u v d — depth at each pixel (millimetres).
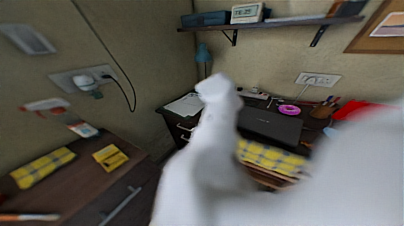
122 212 483
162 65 751
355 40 536
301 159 358
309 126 601
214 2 690
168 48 736
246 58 818
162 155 1182
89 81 443
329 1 506
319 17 422
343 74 642
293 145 495
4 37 318
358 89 656
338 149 89
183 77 957
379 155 67
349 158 78
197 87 321
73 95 474
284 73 772
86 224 364
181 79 948
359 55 570
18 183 375
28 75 372
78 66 452
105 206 396
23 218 301
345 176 70
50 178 393
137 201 539
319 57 641
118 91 604
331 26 549
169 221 128
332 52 605
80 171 408
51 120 454
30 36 346
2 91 347
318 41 602
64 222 300
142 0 528
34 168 419
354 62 593
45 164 430
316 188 76
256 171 685
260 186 972
